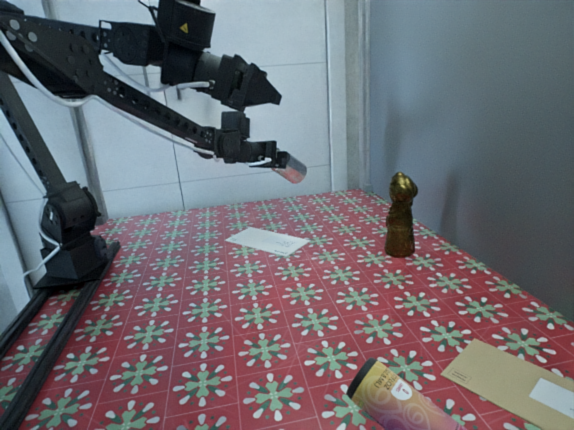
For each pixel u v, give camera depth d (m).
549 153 0.629
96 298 0.806
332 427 0.470
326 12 1.382
